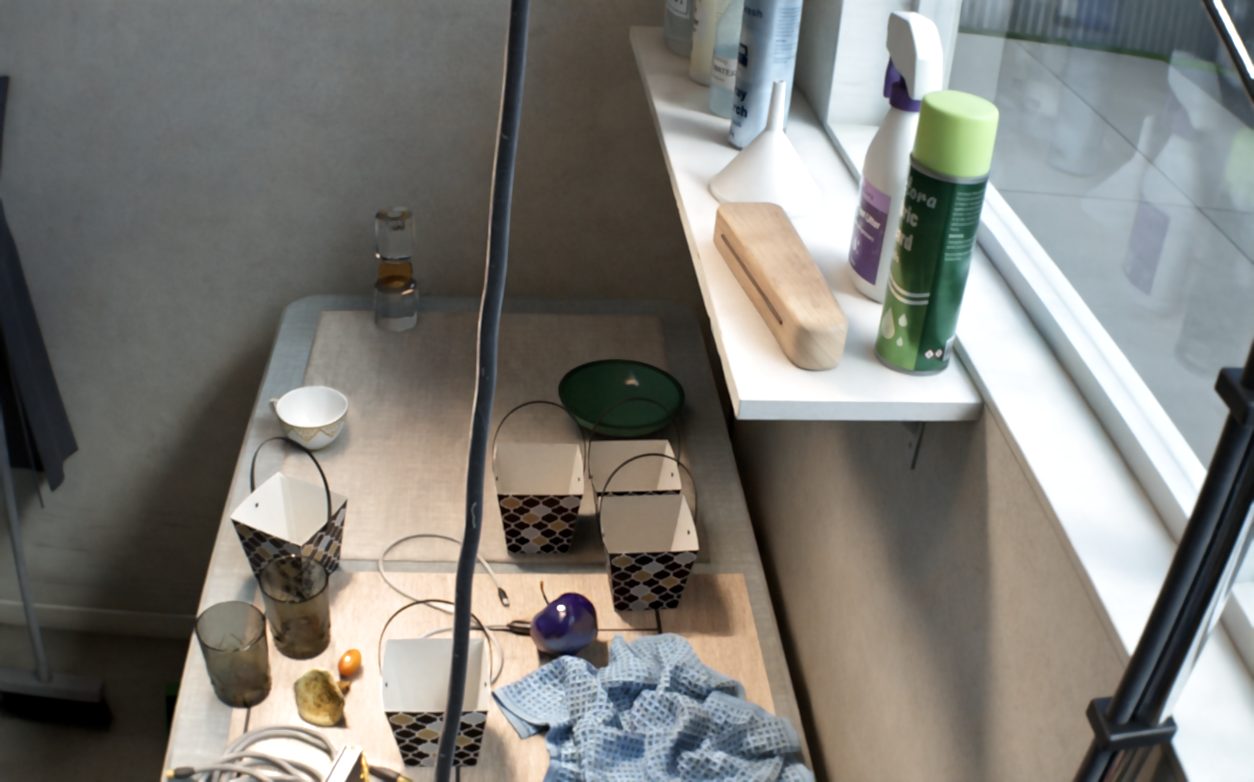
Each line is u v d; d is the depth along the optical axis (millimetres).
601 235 2133
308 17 1871
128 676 2422
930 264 942
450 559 1512
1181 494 818
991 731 921
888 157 1038
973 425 992
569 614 1344
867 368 999
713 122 1454
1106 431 925
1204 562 572
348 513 1570
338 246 2095
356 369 1861
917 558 1119
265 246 2080
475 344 1949
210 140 1964
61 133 1918
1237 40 490
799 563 1562
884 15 1388
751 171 1239
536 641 1354
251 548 1401
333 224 2072
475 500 985
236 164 1993
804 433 1553
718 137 1412
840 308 996
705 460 1734
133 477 2313
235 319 2150
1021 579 884
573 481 1566
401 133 1997
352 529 1544
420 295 2162
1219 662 703
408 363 1887
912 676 1117
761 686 1368
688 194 1266
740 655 1409
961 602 1004
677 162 1338
